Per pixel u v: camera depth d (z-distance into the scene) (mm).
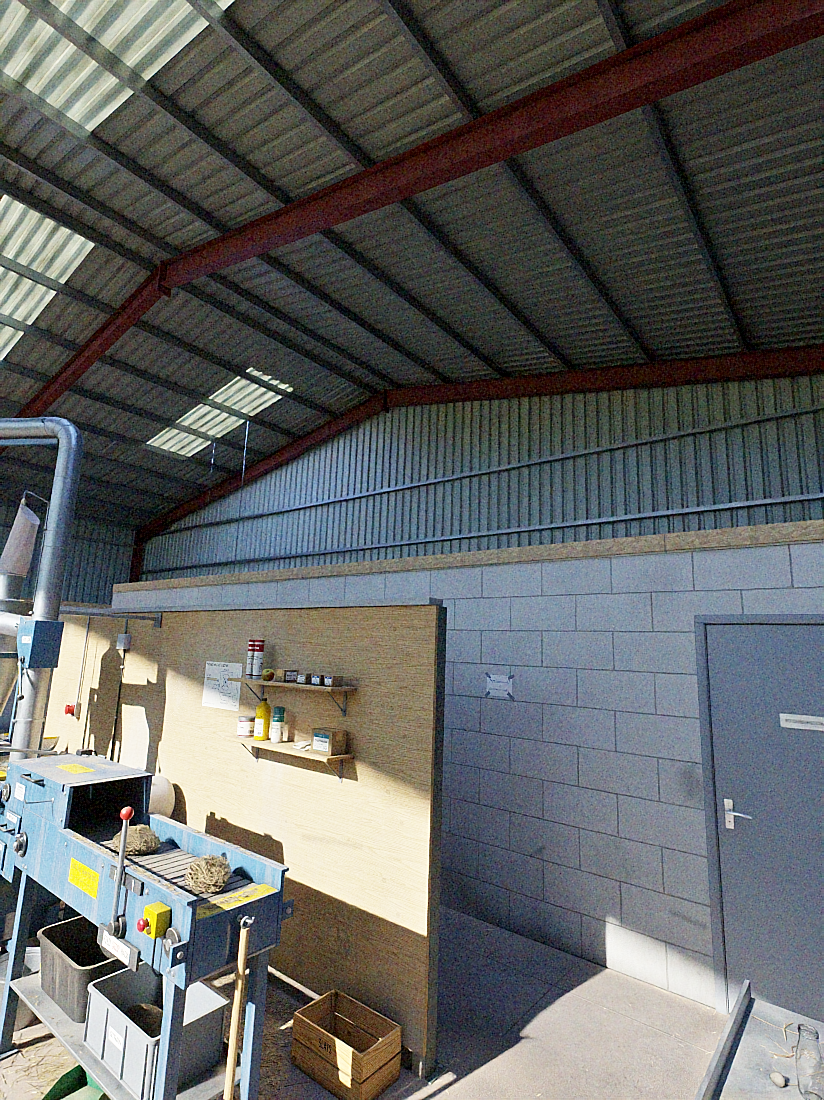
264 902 2067
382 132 5329
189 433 12907
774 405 7656
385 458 12057
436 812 2698
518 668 4128
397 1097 2385
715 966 3100
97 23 4795
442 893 4210
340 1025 2716
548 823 3806
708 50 3690
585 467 9204
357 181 5806
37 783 2743
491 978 3282
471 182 5804
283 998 3020
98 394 11405
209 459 14559
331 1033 2724
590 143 5034
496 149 4636
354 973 2776
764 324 7358
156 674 4382
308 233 6298
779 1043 1584
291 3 4307
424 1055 2488
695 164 5034
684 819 3316
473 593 4474
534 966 3428
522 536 9702
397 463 11846
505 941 3712
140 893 2033
